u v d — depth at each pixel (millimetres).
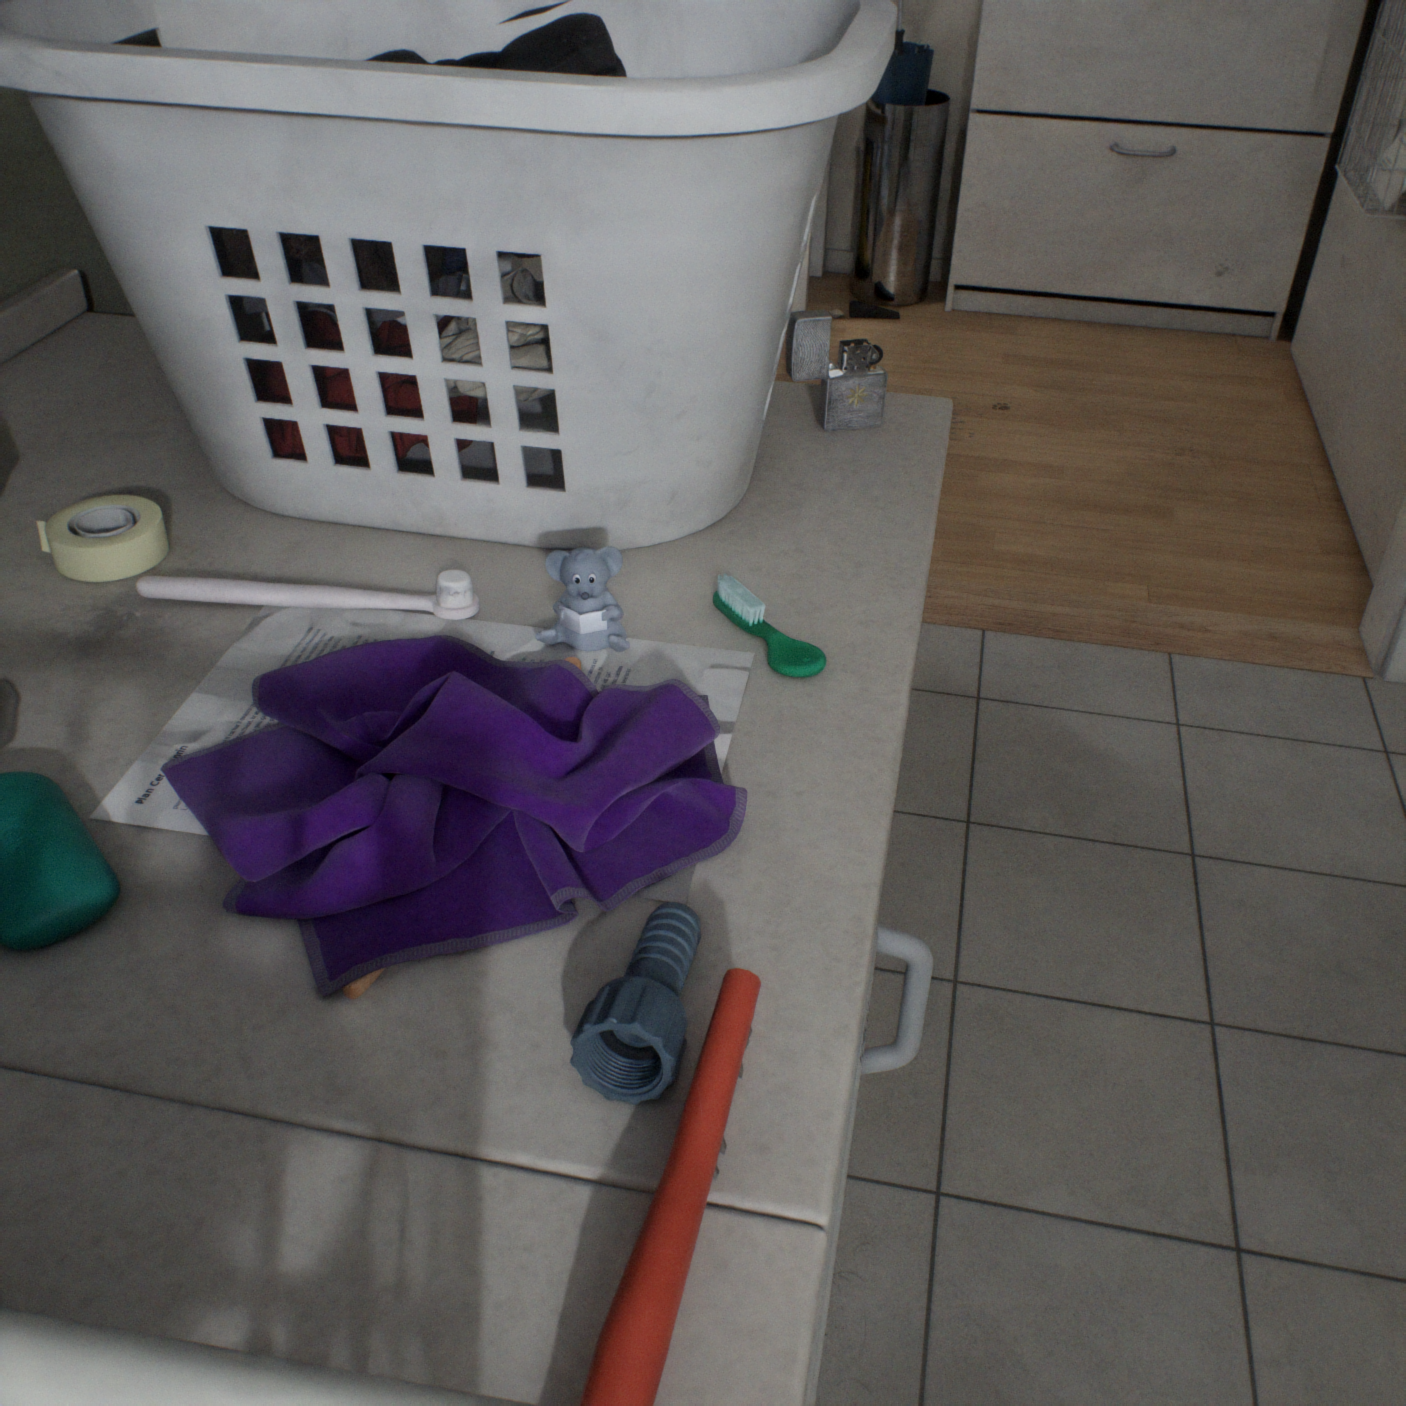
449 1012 471
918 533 745
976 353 3296
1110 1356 1312
